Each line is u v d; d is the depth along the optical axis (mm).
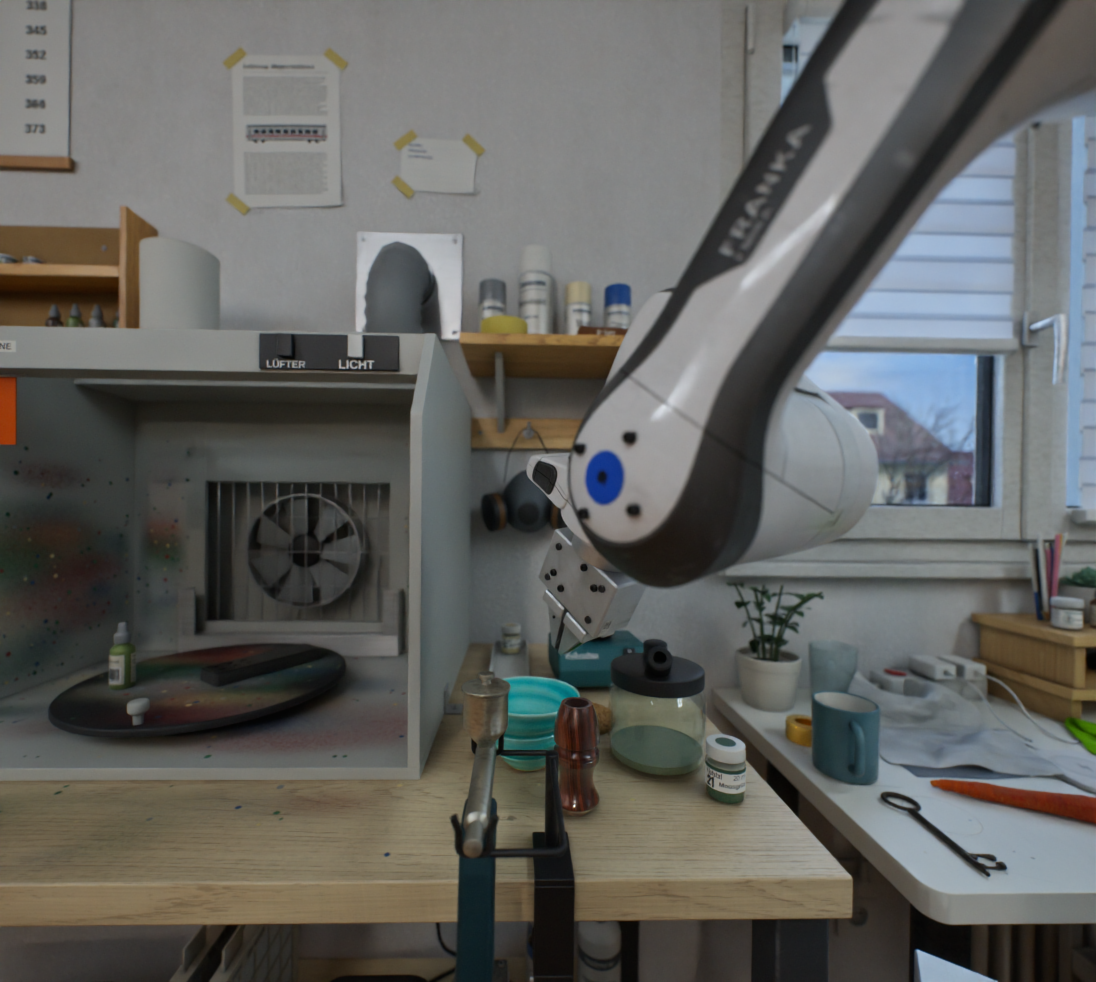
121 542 812
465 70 978
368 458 848
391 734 537
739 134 996
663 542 199
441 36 977
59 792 442
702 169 991
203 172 967
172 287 773
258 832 391
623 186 987
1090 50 139
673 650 996
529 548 987
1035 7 129
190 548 842
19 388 645
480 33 978
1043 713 866
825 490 229
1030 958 901
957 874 483
